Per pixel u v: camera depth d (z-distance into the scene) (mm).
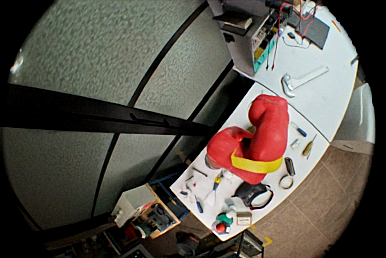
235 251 847
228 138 298
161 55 422
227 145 283
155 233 913
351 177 565
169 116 745
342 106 371
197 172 836
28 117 172
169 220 817
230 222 655
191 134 1168
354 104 323
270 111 265
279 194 567
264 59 613
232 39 446
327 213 681
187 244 1313
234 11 338
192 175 853
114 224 1750
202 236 1496
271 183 601
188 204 854
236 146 278
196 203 797
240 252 824
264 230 1097
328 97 430
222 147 285
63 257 798
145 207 851
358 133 280
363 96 221
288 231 927
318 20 339
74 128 341
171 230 1770
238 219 634
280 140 187
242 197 613
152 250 2008
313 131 492
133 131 599
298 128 532
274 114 244
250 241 1024
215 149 292
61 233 1262
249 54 480
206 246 1445
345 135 422
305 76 496
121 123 509
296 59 529
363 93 217
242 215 642
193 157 1650
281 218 1021
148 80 466
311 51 460
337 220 540
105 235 1463
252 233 1165
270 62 622
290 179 545
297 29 459
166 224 851
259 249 930
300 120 538
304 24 419
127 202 737
